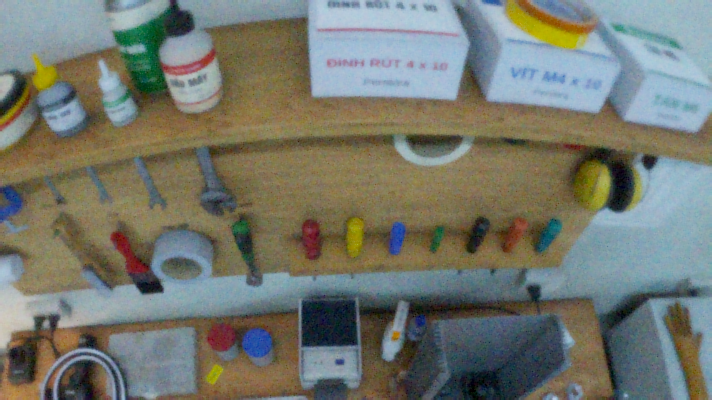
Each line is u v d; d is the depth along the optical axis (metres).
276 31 0.468
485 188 0.770
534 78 0.384
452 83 0.398
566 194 0.776
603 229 0.937
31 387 1.228
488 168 0.719
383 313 1.282
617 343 1.308
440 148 0.632
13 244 0.817
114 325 1.291
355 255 0.868
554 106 0.418
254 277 0.945
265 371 1.233
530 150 0.671
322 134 0.422
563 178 0.733
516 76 0.384
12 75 0.390
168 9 0.350
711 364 1.041
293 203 0.799
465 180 0.750
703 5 0.356
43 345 1.274
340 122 0.409
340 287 1.176
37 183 0.664
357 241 0.818
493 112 0.413
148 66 0.391
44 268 0.920
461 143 0.604
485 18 0.369
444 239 0.892
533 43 0.352
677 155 0.415
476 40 0.406
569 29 0.330
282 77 0.434
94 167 0.656
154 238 0.864
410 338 1.239
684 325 1.070
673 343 1.069
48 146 0.418
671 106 0.384
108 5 0.321
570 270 1.126
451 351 0.972
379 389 1.209
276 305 1.254
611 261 1.079
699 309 1.103
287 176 0.730
